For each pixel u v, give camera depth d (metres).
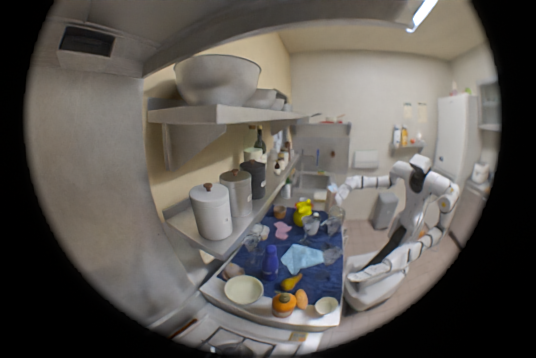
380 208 1.244
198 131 0.301
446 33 0.464
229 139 0.658
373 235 1.124
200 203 0.264
